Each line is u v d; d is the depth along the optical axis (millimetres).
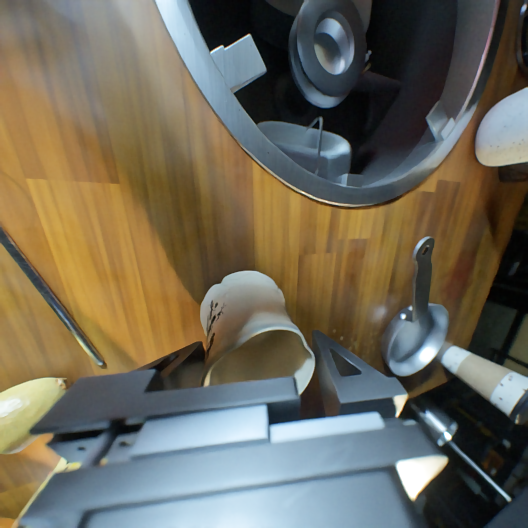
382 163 289
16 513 167
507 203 296
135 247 141
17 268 122
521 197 305
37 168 112
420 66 259
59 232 124
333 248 204
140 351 164
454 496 1766
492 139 211
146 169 130
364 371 87
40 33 99
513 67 220
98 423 53
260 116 290
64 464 122
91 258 134
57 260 128
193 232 152
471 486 1623
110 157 122
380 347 287
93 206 126
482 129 218
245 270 176
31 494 166
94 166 121
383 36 282
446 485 1790
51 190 117
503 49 207
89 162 119
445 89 232
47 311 134
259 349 162
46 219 120
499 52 207
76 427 53
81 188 122
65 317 136
